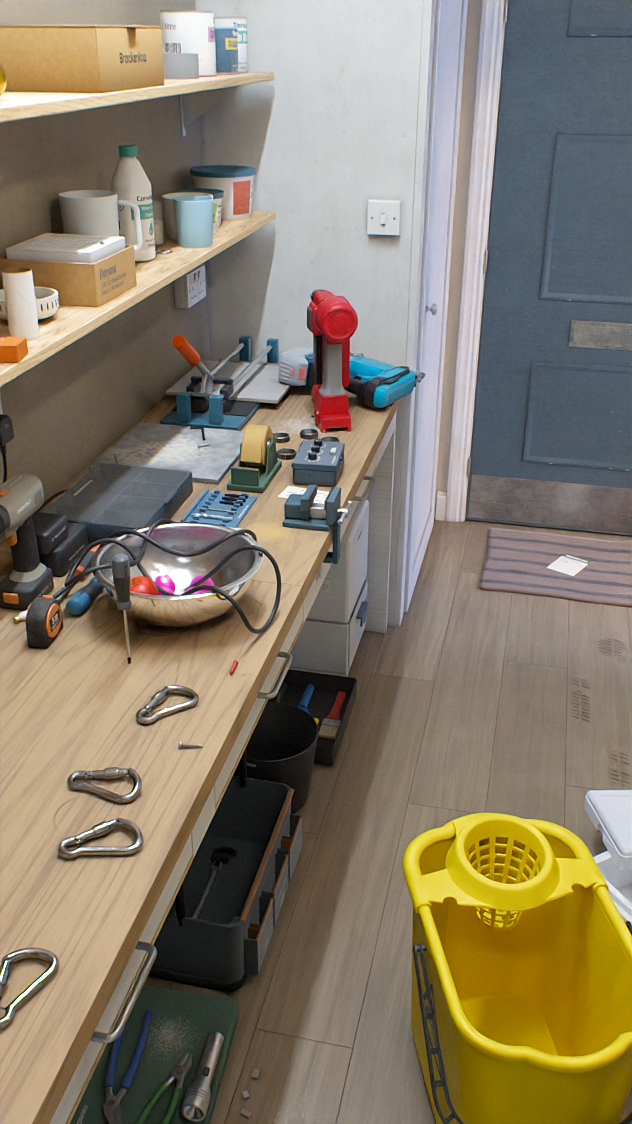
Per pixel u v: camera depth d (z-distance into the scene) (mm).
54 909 1142
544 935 1963
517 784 2651
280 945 2180
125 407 2482
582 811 2561
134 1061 1884
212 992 2073
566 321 3641
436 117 2753
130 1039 1943
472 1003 2033
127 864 1204
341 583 2901
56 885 1174
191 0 2612
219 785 1529
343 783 2650
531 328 3679
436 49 2636
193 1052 1919
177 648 1624
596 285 3563
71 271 1792
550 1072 1488
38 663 1584
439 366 3624
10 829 1255
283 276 2911
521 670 3124
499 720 2897
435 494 4051
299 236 2850
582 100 3316
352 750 2772
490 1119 1573
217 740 1415
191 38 2257
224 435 2444
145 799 1306
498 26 3265
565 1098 1528
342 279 2878
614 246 3493
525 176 3456
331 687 3006
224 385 2552
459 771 2696
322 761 2708
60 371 2127
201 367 2458
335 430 2514
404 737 2825
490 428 3880
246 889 2305
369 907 2276
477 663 3157
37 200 1956
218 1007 2008
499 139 3422
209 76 2314
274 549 1936
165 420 2523
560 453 3863
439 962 1610
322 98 2676
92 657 1600
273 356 2941
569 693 3017
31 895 1160
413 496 3214
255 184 2813
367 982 2098
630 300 3556
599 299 3577
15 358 1504
